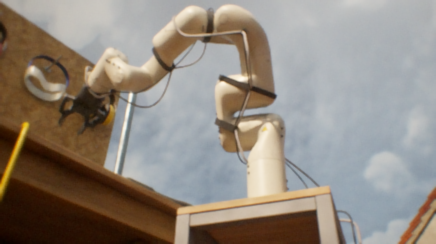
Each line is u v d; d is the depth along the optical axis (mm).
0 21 1472
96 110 1278
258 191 918
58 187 831
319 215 721
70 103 1677
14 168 774
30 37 1646
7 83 1488
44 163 827
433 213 2415
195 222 800
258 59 1027
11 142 789
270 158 962
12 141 791
